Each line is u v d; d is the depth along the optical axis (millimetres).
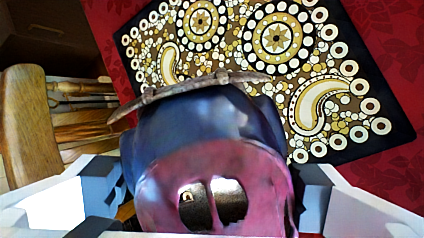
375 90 266
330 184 78
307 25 294
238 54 335
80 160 87
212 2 349
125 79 435
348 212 73
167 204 69
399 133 257
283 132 84
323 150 291
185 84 80
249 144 71
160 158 72
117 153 1252
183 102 79
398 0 257
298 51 300
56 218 73
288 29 304
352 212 72
